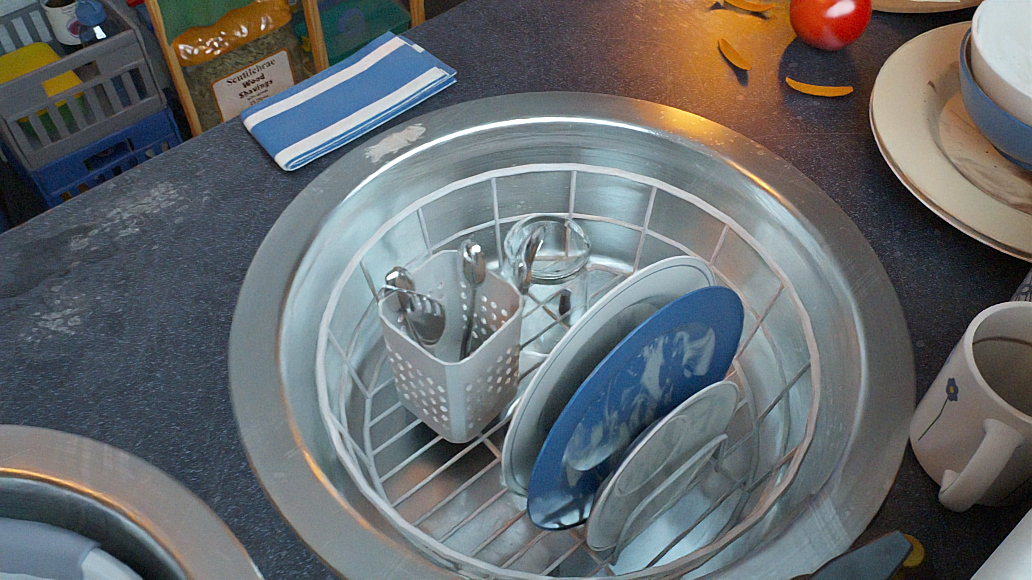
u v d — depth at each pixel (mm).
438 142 716
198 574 502
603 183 776
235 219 663
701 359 634
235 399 569
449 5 2336
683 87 755
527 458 592
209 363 587
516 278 601
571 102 741
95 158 1974
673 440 625
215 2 1704
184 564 505
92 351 593
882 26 807
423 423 745
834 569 357
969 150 691
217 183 686
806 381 694
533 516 578
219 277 630
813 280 668
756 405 753
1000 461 454
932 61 734
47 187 1737
